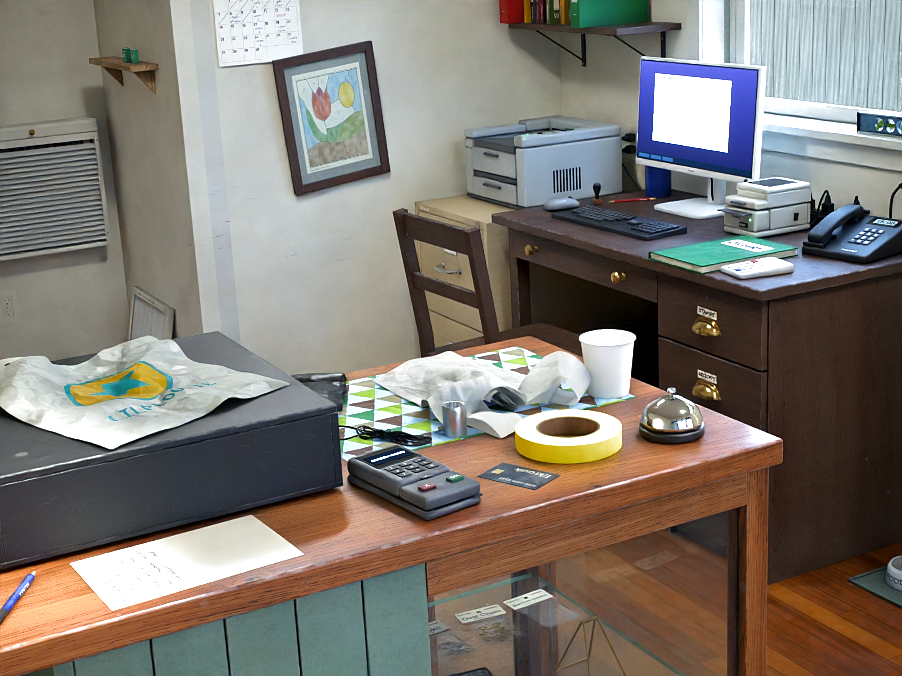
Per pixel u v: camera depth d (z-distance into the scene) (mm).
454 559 1623
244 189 4470
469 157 4660
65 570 1537
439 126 4758
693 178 4397
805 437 3406
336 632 1567
